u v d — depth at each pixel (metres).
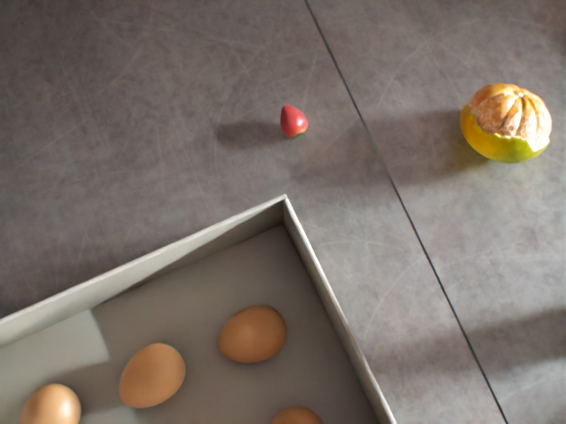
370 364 0.738
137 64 0.817
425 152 0.786
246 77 0.810
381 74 0.807
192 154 0.792
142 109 0.805
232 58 0.816
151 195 0.783
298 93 0.805
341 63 0.811
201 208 0.778
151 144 0.796
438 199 0.774
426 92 0.801
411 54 0.812
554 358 0.734
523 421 0.722
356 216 0.772
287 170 0.785
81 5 0.835
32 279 0.766
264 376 0.733
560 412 0.723
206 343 0.742
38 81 0.816
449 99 0.799
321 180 0.782
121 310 0.752
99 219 0.778
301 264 0.758
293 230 0.724
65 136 0.800
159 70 0.815
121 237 0.773
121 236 0.774
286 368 0.735
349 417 0.722
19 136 0.801
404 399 0.729
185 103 0.805
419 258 0.760
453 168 0.781
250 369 0.735
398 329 0.745
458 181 0.778
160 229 0.774
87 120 0.804
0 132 0.803
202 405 0.728
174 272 0.759
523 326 0.742
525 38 0.813
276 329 0.706
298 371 0.734
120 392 0.706
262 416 0.725
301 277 0.755
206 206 0.779
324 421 0.722
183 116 0.802
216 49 0.819
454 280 0.754
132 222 0.777
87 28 0.829
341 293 0.754
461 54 0.810
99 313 0.752
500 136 0.726
